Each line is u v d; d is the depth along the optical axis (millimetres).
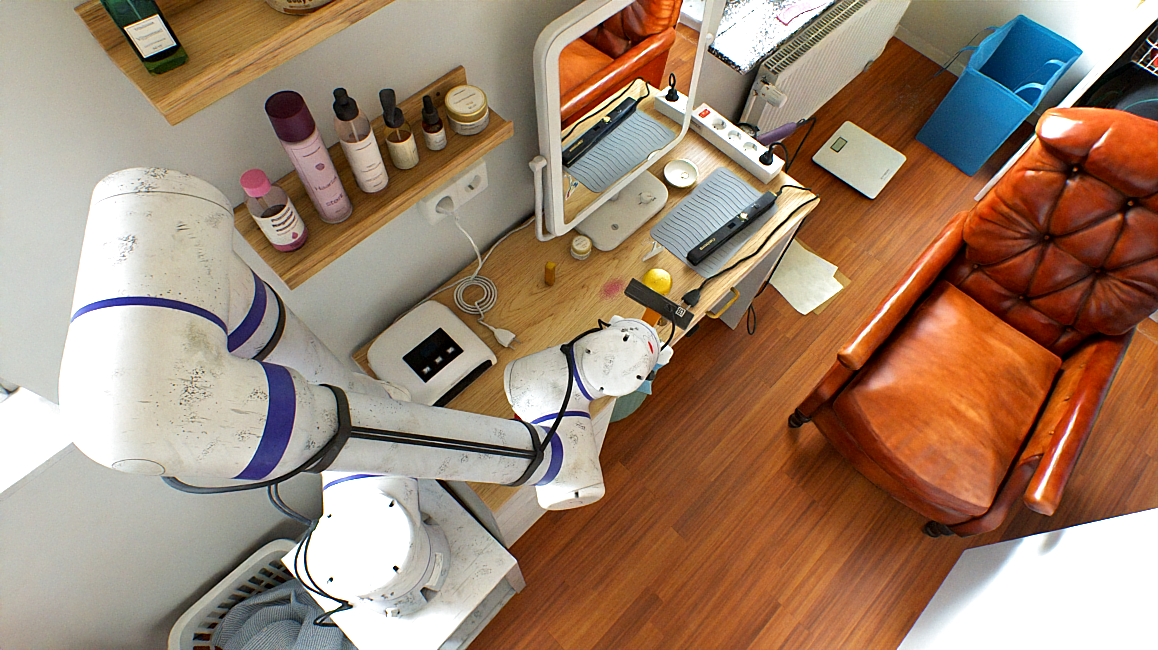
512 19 1053
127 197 558
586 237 1496
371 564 983
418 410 730
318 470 640
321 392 640
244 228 920
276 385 584
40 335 804
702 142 1687
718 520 2013
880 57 2960
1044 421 1762
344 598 1218
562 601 1889
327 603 1213
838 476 2092
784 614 1902
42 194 690
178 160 784
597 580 1919
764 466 2095
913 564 1982
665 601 1902
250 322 657
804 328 2323
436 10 923
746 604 1909
